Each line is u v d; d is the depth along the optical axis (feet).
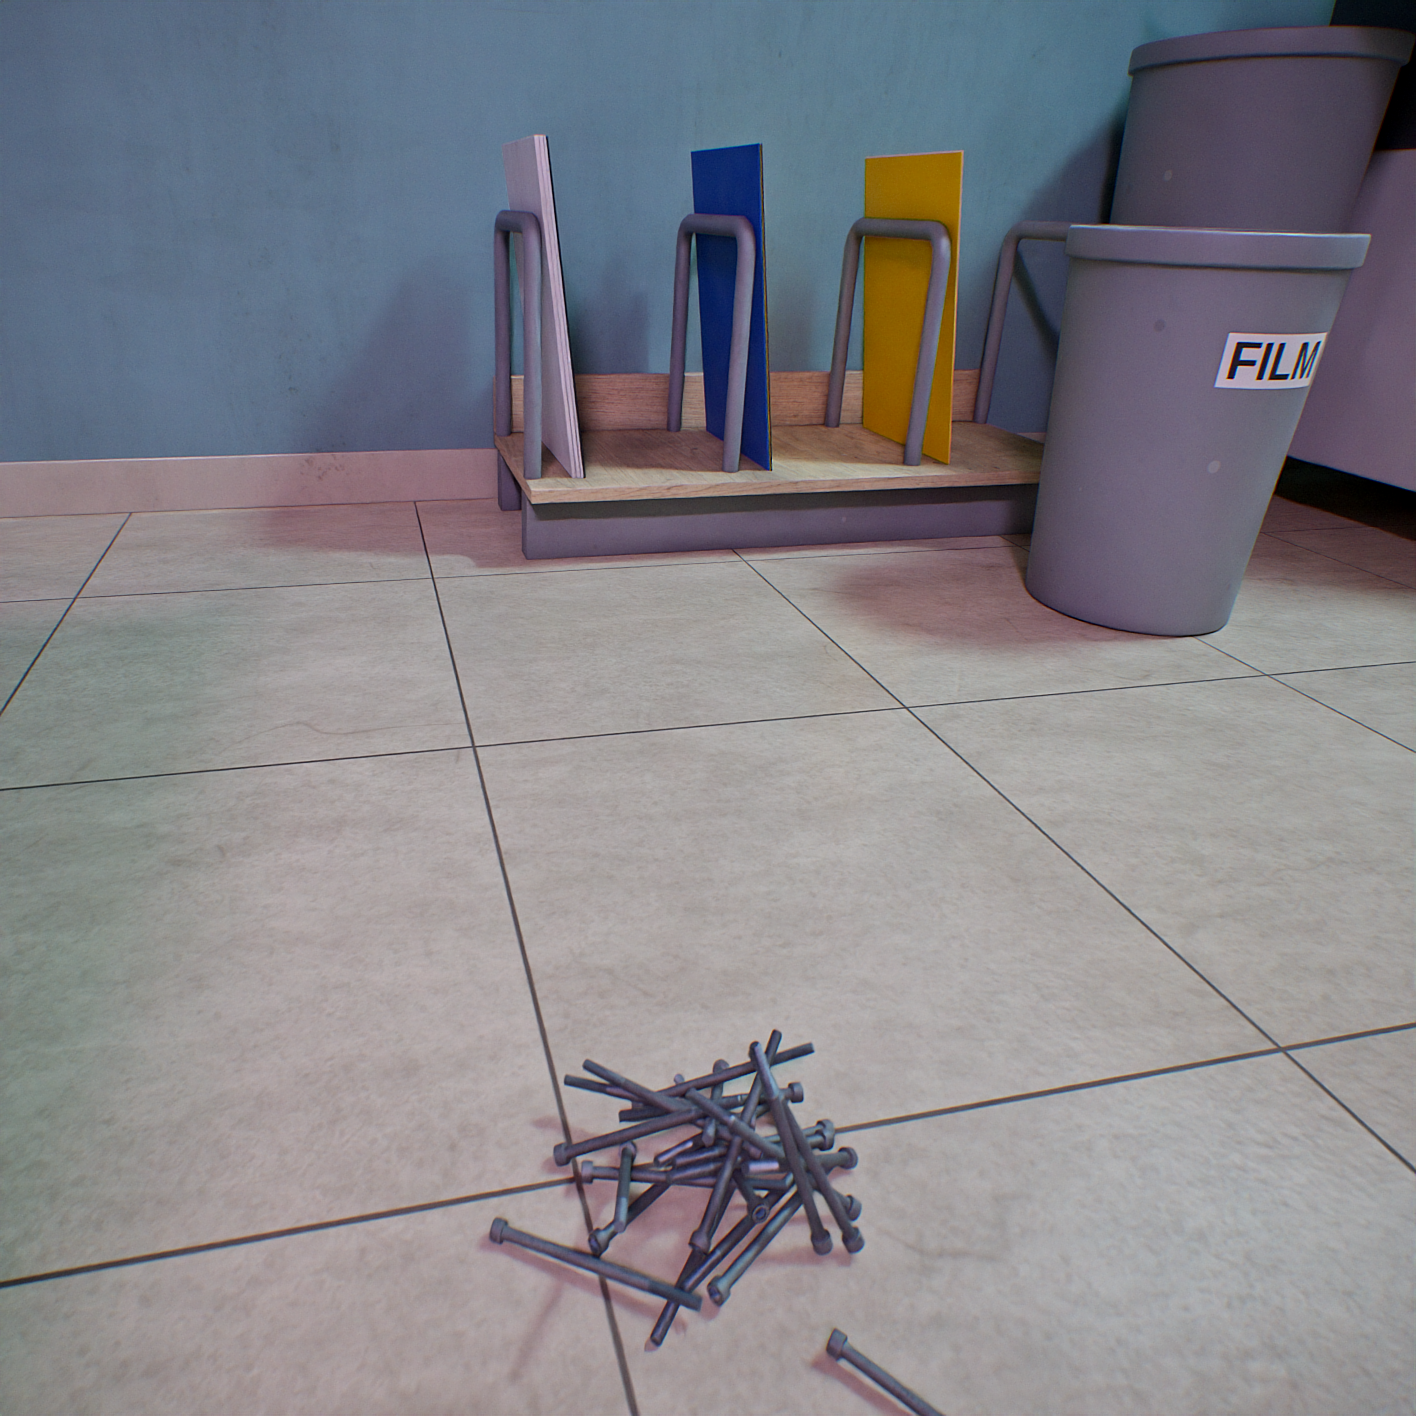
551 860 2.479
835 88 5.047
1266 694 3.421
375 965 2.129
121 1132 1.740
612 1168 1.646
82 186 4.511
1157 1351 1.440
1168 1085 1.879
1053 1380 1.402
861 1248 1.545
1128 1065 1.921
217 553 4.526
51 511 4.980
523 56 4.694
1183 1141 1.767
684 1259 1.551
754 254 4.263
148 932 2.209
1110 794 2.813
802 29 4.911
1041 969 2.159
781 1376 1.400
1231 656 3.708
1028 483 4.790
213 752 2.922
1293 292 3.316
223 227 4.693
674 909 2.317
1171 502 3.650
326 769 2.849
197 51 4.413
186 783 2.767
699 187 4.847
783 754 2.979
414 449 5.274
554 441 4.756
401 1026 1.974
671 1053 1.925
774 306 5.401
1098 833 2.635
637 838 2.571
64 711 3.133
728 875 2.438
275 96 4.540
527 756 2.937
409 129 4.706
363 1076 1.861
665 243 5.154
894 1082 1.873
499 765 2.888
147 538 4.701
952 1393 1.384
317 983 2.077
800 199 5.217
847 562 4.592
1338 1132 1.791
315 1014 1.999
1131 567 3.794
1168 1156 1.738
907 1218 1.622
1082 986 2.114
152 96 4.440
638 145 4.949
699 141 5.003
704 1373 1.401
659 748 2.996
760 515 4.691
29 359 4.726
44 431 4.857
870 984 2.107
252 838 2.538
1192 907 2.362
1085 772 2.920
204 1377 1.384
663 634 3.785
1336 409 5.188
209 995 2.040
